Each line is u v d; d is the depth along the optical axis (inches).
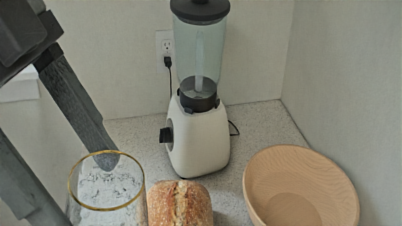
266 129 42.74
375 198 30.12
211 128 34.28
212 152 35.15
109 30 38.37
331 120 36.03
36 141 42.44
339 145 34.93
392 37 26.79
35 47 9.65
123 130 41.57
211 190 35.06
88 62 39.46
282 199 33.87
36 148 42.88
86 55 39.04
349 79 32.52
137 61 40.81
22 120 40.77
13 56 9.19
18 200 9.53
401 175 26.91
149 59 41.06
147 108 44.02
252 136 41.64
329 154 36.89
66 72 11.86
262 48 44.00
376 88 28.98
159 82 42.75
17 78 36.57
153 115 44.00
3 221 46.71
